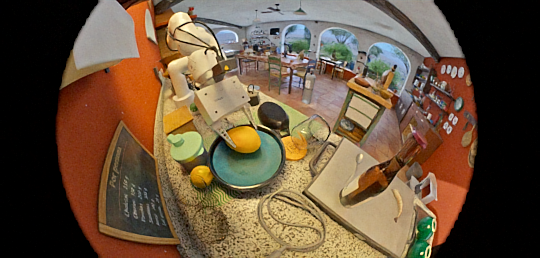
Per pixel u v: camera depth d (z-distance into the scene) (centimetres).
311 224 21.0
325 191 24.2
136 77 27.7
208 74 24.4
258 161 32.7
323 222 19.6
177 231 14.2
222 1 155.4
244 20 426.6
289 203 25.6
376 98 89.9
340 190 23.8
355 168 27.9
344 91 310.8
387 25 104.5
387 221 13.6
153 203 13.9
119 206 5.2
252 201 26.0
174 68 41.2
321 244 16.3
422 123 83.0
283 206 25.0
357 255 11.6
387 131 176.0
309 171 32.2
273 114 44.5
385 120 206.7
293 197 24.9
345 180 25.6
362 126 117.6
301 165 33.8
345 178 26.1
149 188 15.6
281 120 41.9
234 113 53.4
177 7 109.7
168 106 62.3
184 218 20.2
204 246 15.9
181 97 51.9
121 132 13.2
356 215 18.0
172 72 41.6
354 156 31.1
